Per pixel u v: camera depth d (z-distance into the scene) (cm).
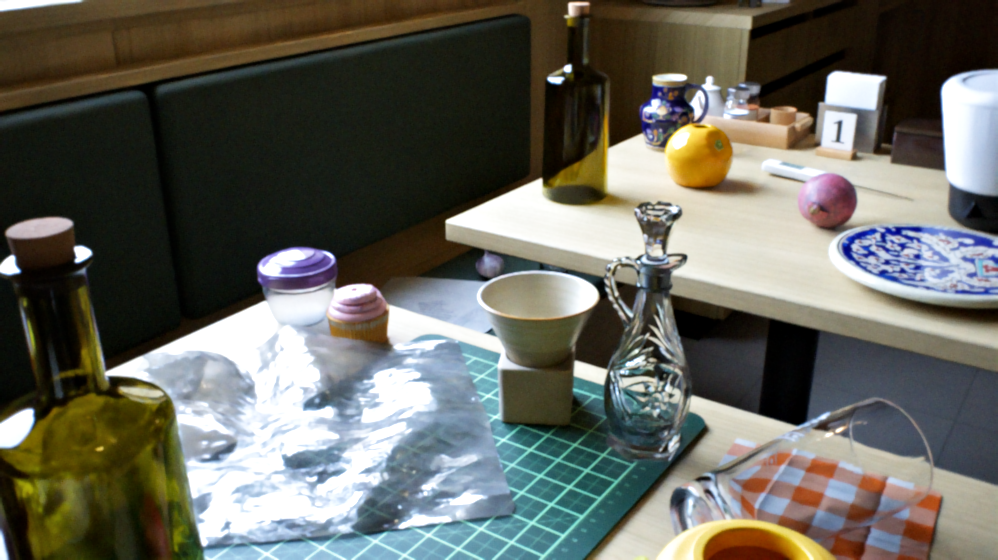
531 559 60.7
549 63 231.8
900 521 64.2
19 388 123.6
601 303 178.6
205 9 144.1
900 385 228.5
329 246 167.9
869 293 101.2
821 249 113.7
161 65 134.2
